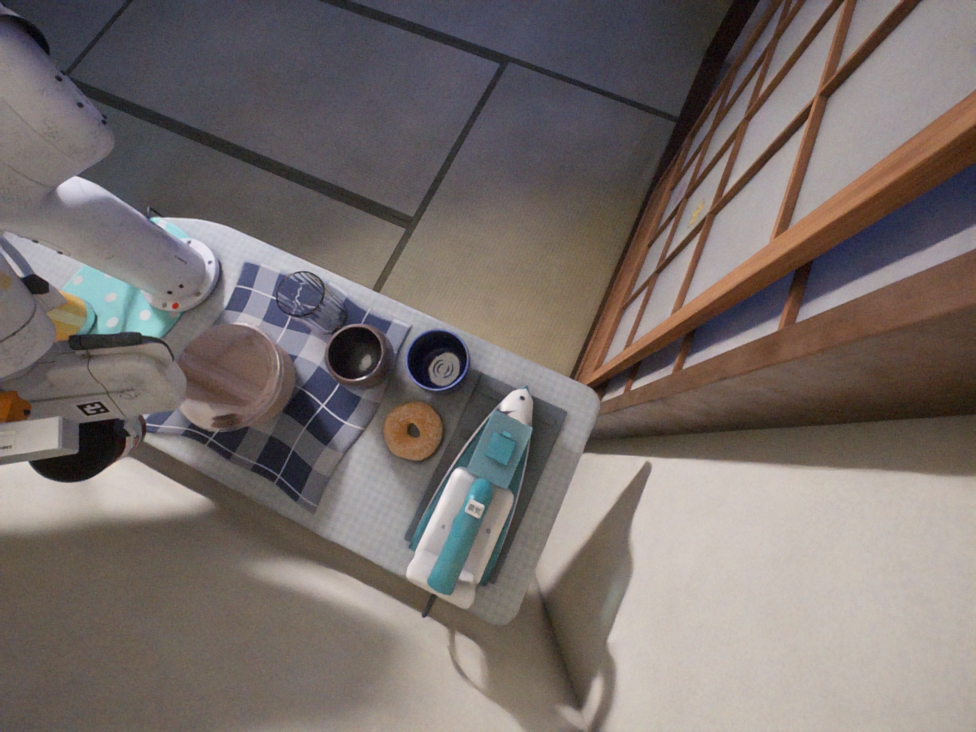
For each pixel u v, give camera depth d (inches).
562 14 69.44
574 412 22.72
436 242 59.74
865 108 13.53
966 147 8.32
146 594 13.53
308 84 66.49
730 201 23.87
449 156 63.04
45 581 12.01
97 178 62.85
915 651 7.51
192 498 21.94
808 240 12.51
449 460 22.04
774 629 10.81
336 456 22.23
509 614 20.45
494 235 59.92
